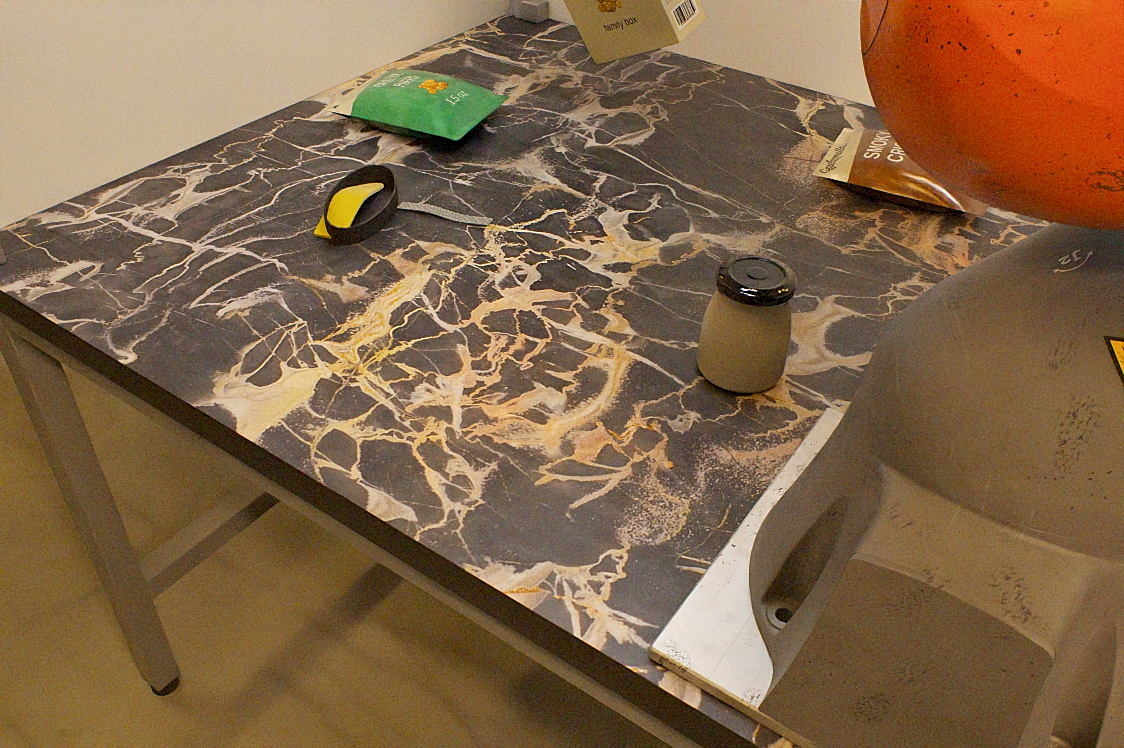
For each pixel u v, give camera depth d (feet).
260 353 2.525
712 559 2.029
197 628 4.565
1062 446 1.319
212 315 2.650
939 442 1.424
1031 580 1.334
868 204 3.271
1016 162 1.088
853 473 1.617
